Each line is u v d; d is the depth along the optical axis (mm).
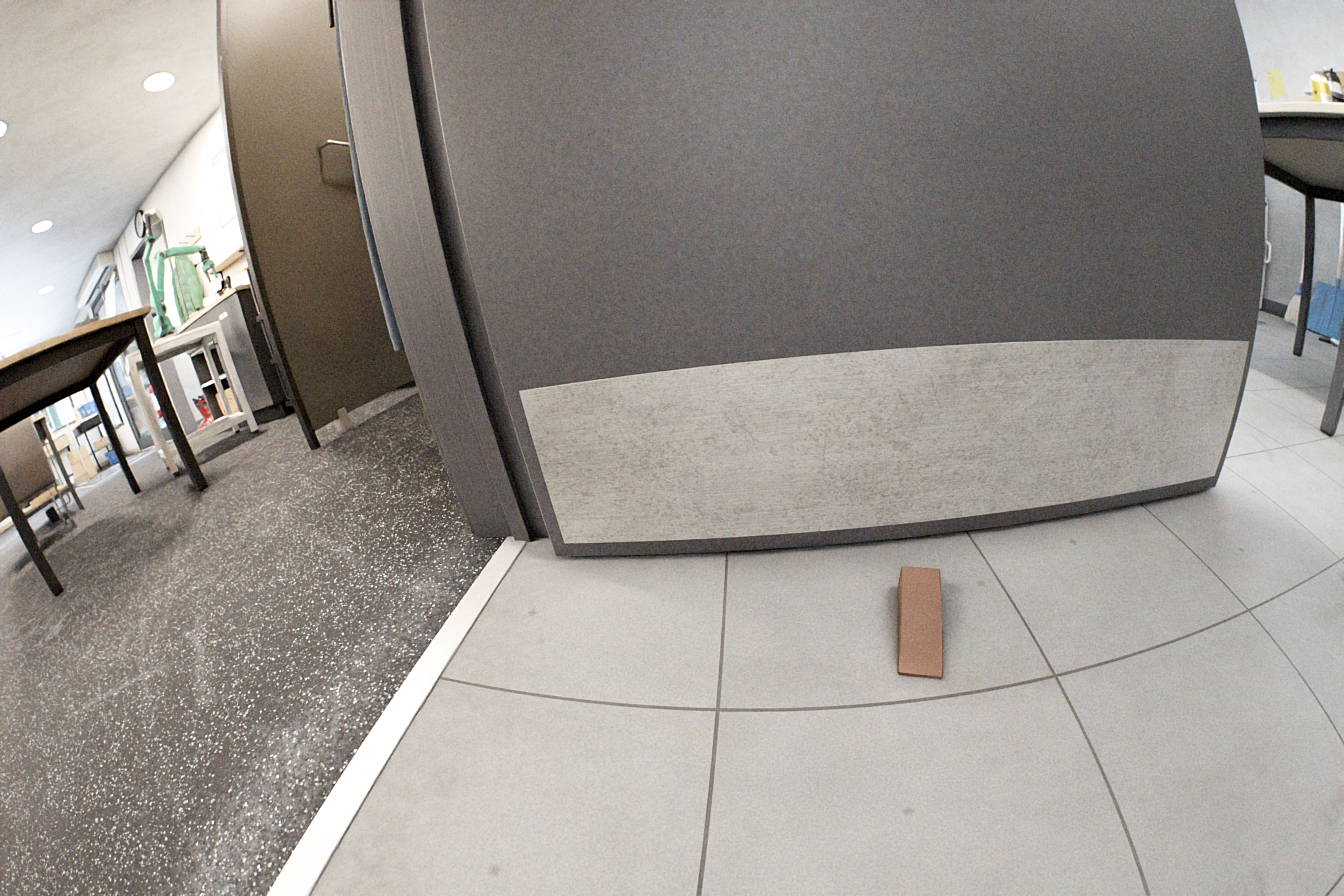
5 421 701
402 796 265
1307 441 279
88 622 469
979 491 406
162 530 894
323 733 319
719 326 385
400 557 605
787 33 262
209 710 327
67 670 332
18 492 835
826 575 436
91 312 3038
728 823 233
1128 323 293
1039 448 371
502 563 552
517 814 254
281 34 908
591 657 392
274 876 179
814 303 361
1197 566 259
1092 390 332
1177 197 218
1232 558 237
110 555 784
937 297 336
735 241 350
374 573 573
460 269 451
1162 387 305
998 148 265
